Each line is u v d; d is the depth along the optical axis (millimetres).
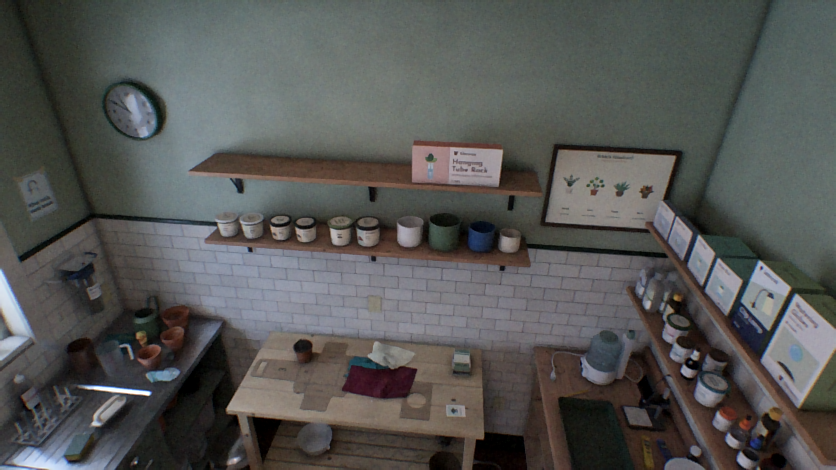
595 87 1852
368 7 1792
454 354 2358
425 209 2189
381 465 2514
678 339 1776
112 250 2488
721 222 1871
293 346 2366
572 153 1985
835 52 1356
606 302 2338
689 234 1735
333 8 1806
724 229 1847
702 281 1619
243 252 2409
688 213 2070
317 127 2046
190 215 2335
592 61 1807
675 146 1933
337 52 1884
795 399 1162
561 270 2273
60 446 1912
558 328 2447
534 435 2829
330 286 2461
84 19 1920
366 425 2075
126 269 2542
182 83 2010
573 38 1774
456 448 2619
